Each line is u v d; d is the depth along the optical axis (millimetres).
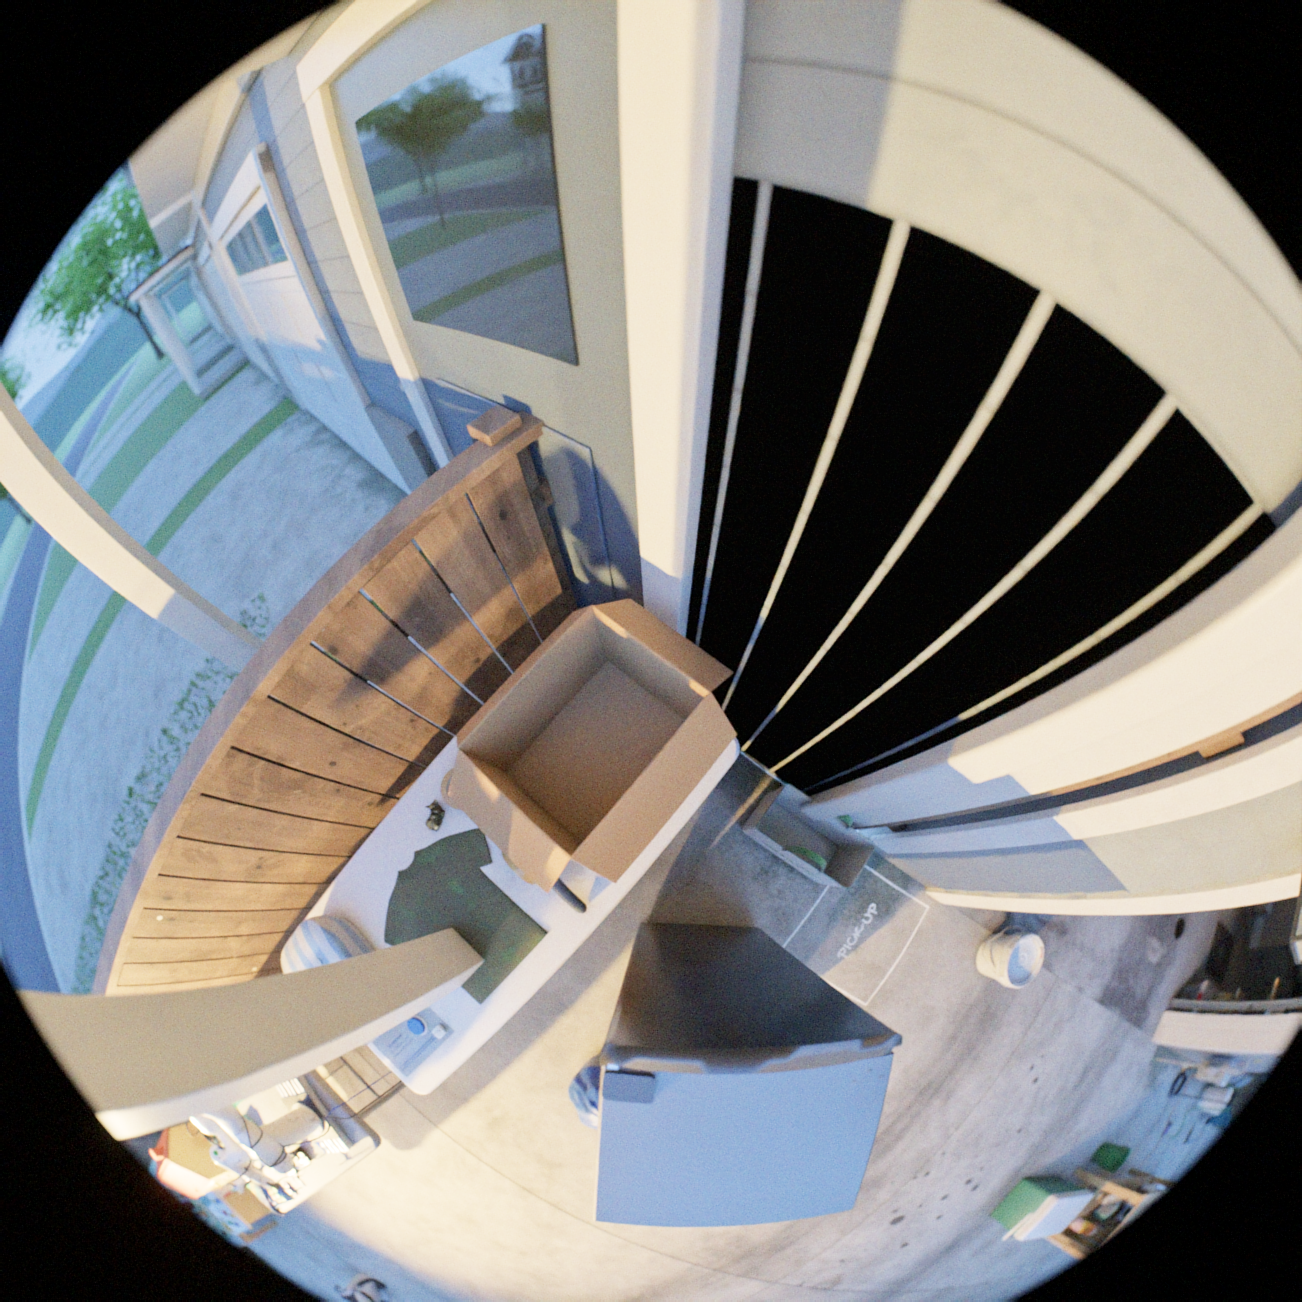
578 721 1133
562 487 1034
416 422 1427
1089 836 597
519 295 575
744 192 294
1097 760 476
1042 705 478
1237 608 164
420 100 228
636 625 960
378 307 813
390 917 895
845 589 713
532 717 1017
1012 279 215
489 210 430
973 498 427
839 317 369
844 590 717
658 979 827
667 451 674
